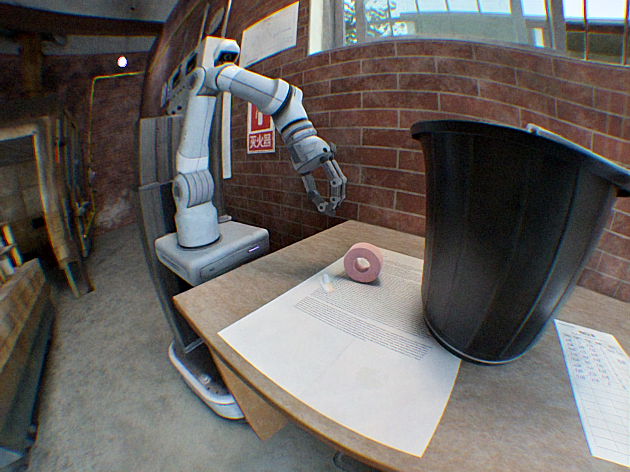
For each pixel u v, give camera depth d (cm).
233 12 79.7
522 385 15.9
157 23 152.4
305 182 40.9
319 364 25.1
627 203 16.7
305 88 73.8
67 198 101.7
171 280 72.0
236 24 81.9
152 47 206.9
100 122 215.2
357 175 73.6
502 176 13.9
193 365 74.0
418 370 23.1
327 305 36.1
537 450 7.3
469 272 19.8
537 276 13.6
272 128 89.7
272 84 34.4
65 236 105.8
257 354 26.1
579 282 31.8
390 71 53.7
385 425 16.7
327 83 67.9
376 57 54.0
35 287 53.8
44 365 47.7
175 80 100.7
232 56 54.6
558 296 13.1
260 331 30.1
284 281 42.7
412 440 14.4
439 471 10.1
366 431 16.3
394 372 23.3
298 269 47.0
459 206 19.3
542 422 9.7
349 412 18.7
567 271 11.6
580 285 31.5
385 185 68.7
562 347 17.9
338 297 38.1
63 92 125.8
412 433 15.2
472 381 19.7
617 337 12.7
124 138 272.8
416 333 29.3
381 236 64.9
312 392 21.2
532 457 7.0
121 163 285.5
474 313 20.0
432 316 27.0
